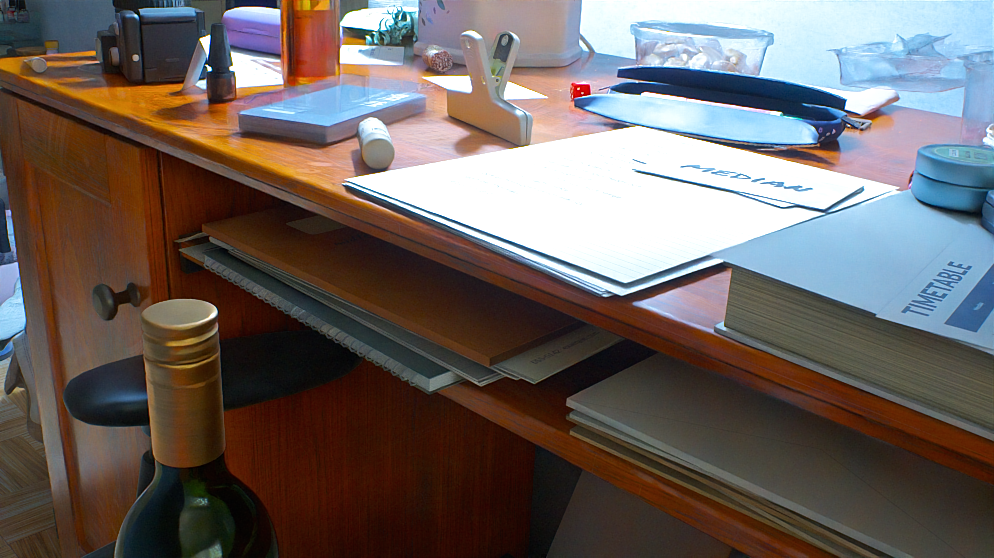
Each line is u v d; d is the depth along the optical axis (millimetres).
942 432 336
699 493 472
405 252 670
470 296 601
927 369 337
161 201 786
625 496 1157
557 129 754
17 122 932
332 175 598
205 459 410
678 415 504
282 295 653
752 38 1138
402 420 1065
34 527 1443
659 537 1117
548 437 528
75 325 965
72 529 1108
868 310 342
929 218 456
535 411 543
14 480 1556
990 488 449
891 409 348
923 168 474
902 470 461
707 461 462
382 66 1007
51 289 991
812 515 427
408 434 1079
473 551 1233
